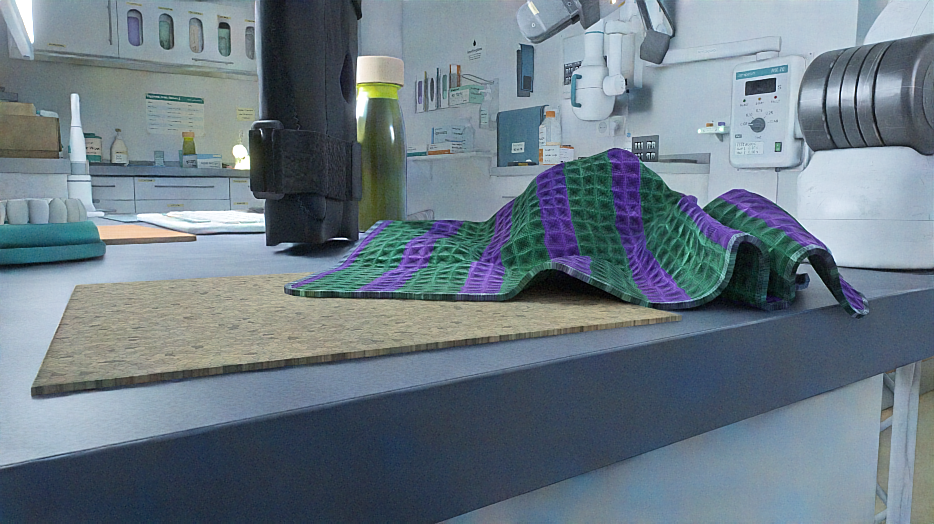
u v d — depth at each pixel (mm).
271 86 495
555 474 201
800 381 280
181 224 759
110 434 137
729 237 274
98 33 3124
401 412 168
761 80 2297
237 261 468
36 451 128
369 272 360
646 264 351
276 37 488
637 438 222
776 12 2339
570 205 399
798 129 2216
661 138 2765
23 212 437
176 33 3318
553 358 200
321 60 515
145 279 373
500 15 3570
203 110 3730
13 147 1321
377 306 276
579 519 253
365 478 164
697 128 2529
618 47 2350
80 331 226
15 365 191
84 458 128
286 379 178
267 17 489
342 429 159
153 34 3259
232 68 3486
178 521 139
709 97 2573
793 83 2214
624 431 218
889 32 948
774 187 2380
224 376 180
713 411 246
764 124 2291
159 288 325
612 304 282
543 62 3318
